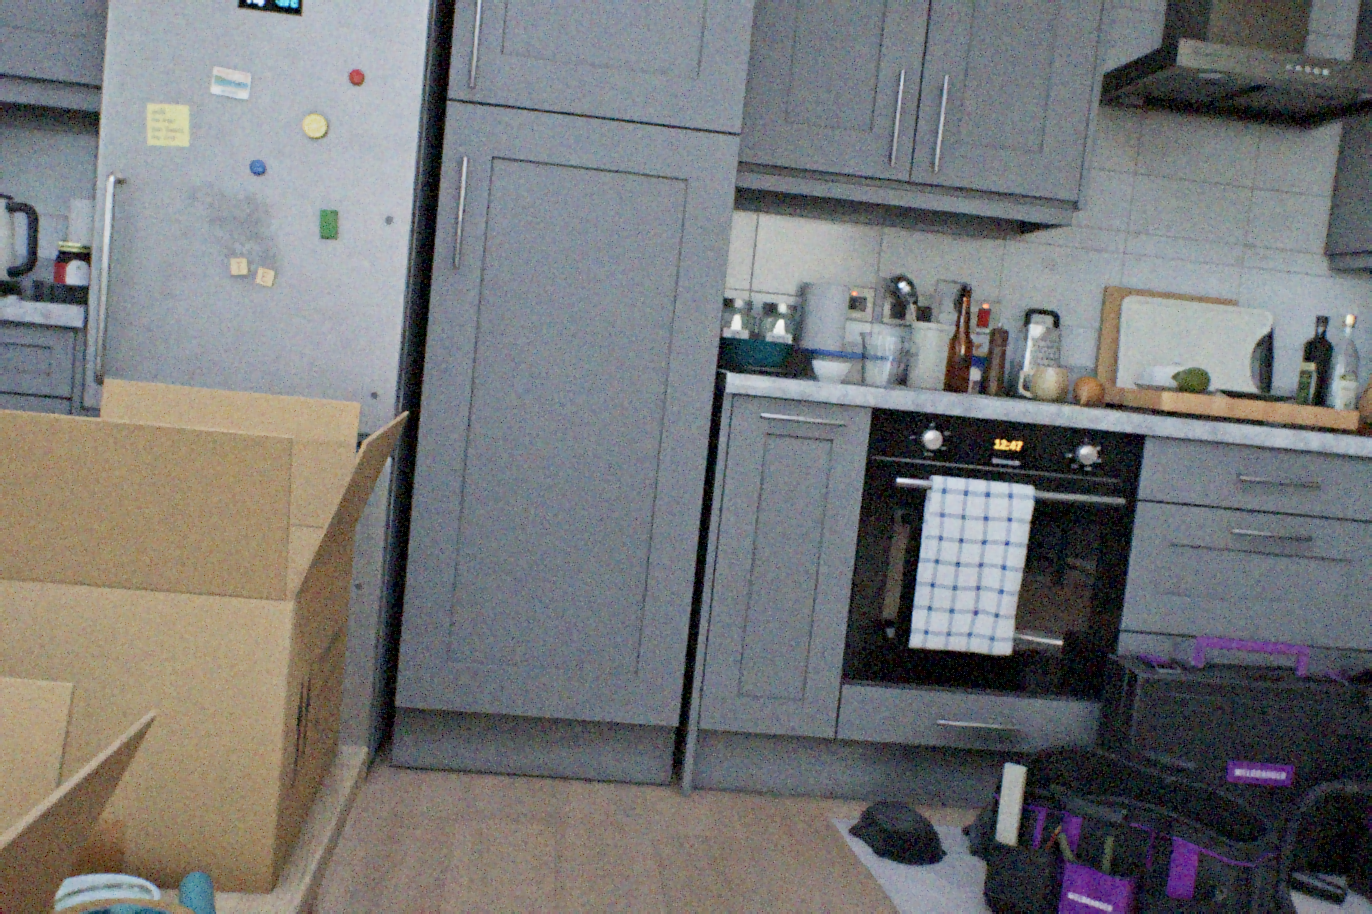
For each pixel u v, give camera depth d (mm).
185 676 1129
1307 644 2939
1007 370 3405
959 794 2951
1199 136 3407
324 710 1399
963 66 3007
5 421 1066
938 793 2946
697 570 2929
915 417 2806
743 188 3309
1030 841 2321
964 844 2725
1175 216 3421
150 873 1142
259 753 1143
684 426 2761
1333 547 2923
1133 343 3391
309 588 1211
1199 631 2912
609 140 2691
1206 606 2908
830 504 2806
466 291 2692
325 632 1349
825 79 2987
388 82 2538
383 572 2635
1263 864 2226
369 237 2562
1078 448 2839
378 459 1365
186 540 1109
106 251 2467
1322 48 3415
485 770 2853
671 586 2791
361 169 2549
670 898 2316
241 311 2553
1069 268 3407
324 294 2564
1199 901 2118
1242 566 2915
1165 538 2884
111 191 2459
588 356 2735
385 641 2794
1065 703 2899
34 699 724
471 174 2671
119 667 1122
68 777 1126
